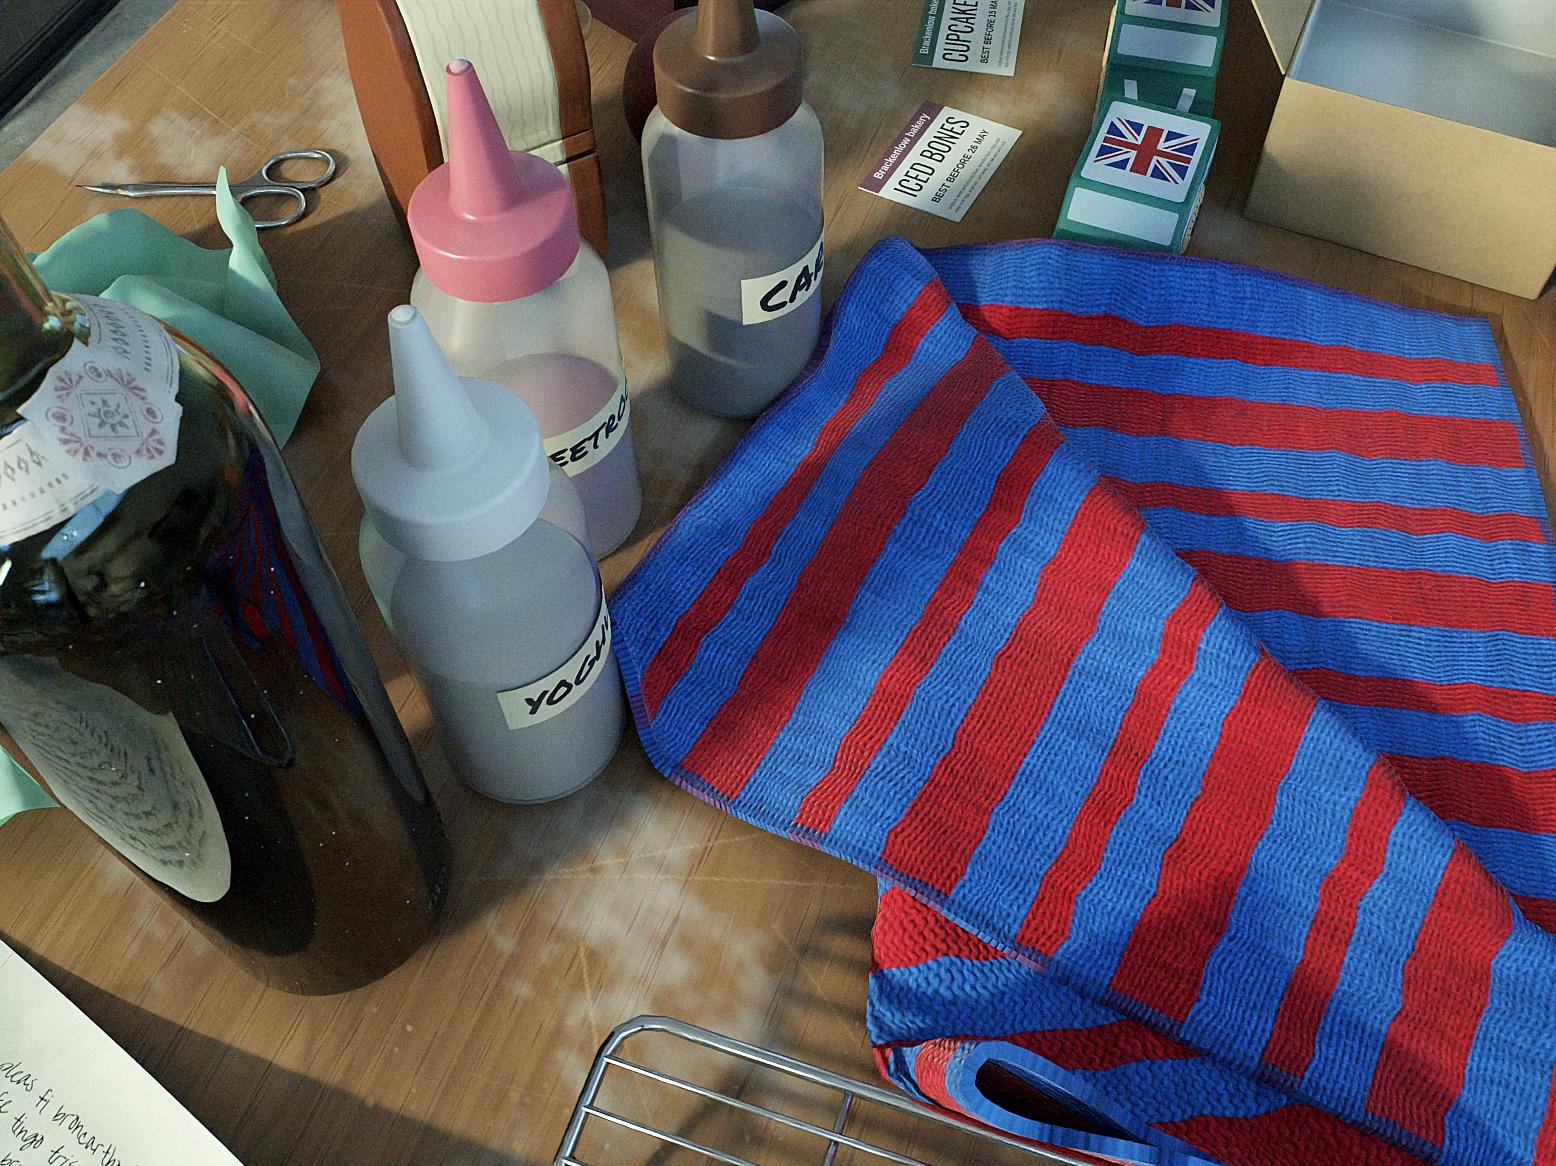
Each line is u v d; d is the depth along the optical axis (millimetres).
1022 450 471
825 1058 386
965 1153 371
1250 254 562
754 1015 393
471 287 375
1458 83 622
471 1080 383
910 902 396
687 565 474
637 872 417
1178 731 426
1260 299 514
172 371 242
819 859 419
